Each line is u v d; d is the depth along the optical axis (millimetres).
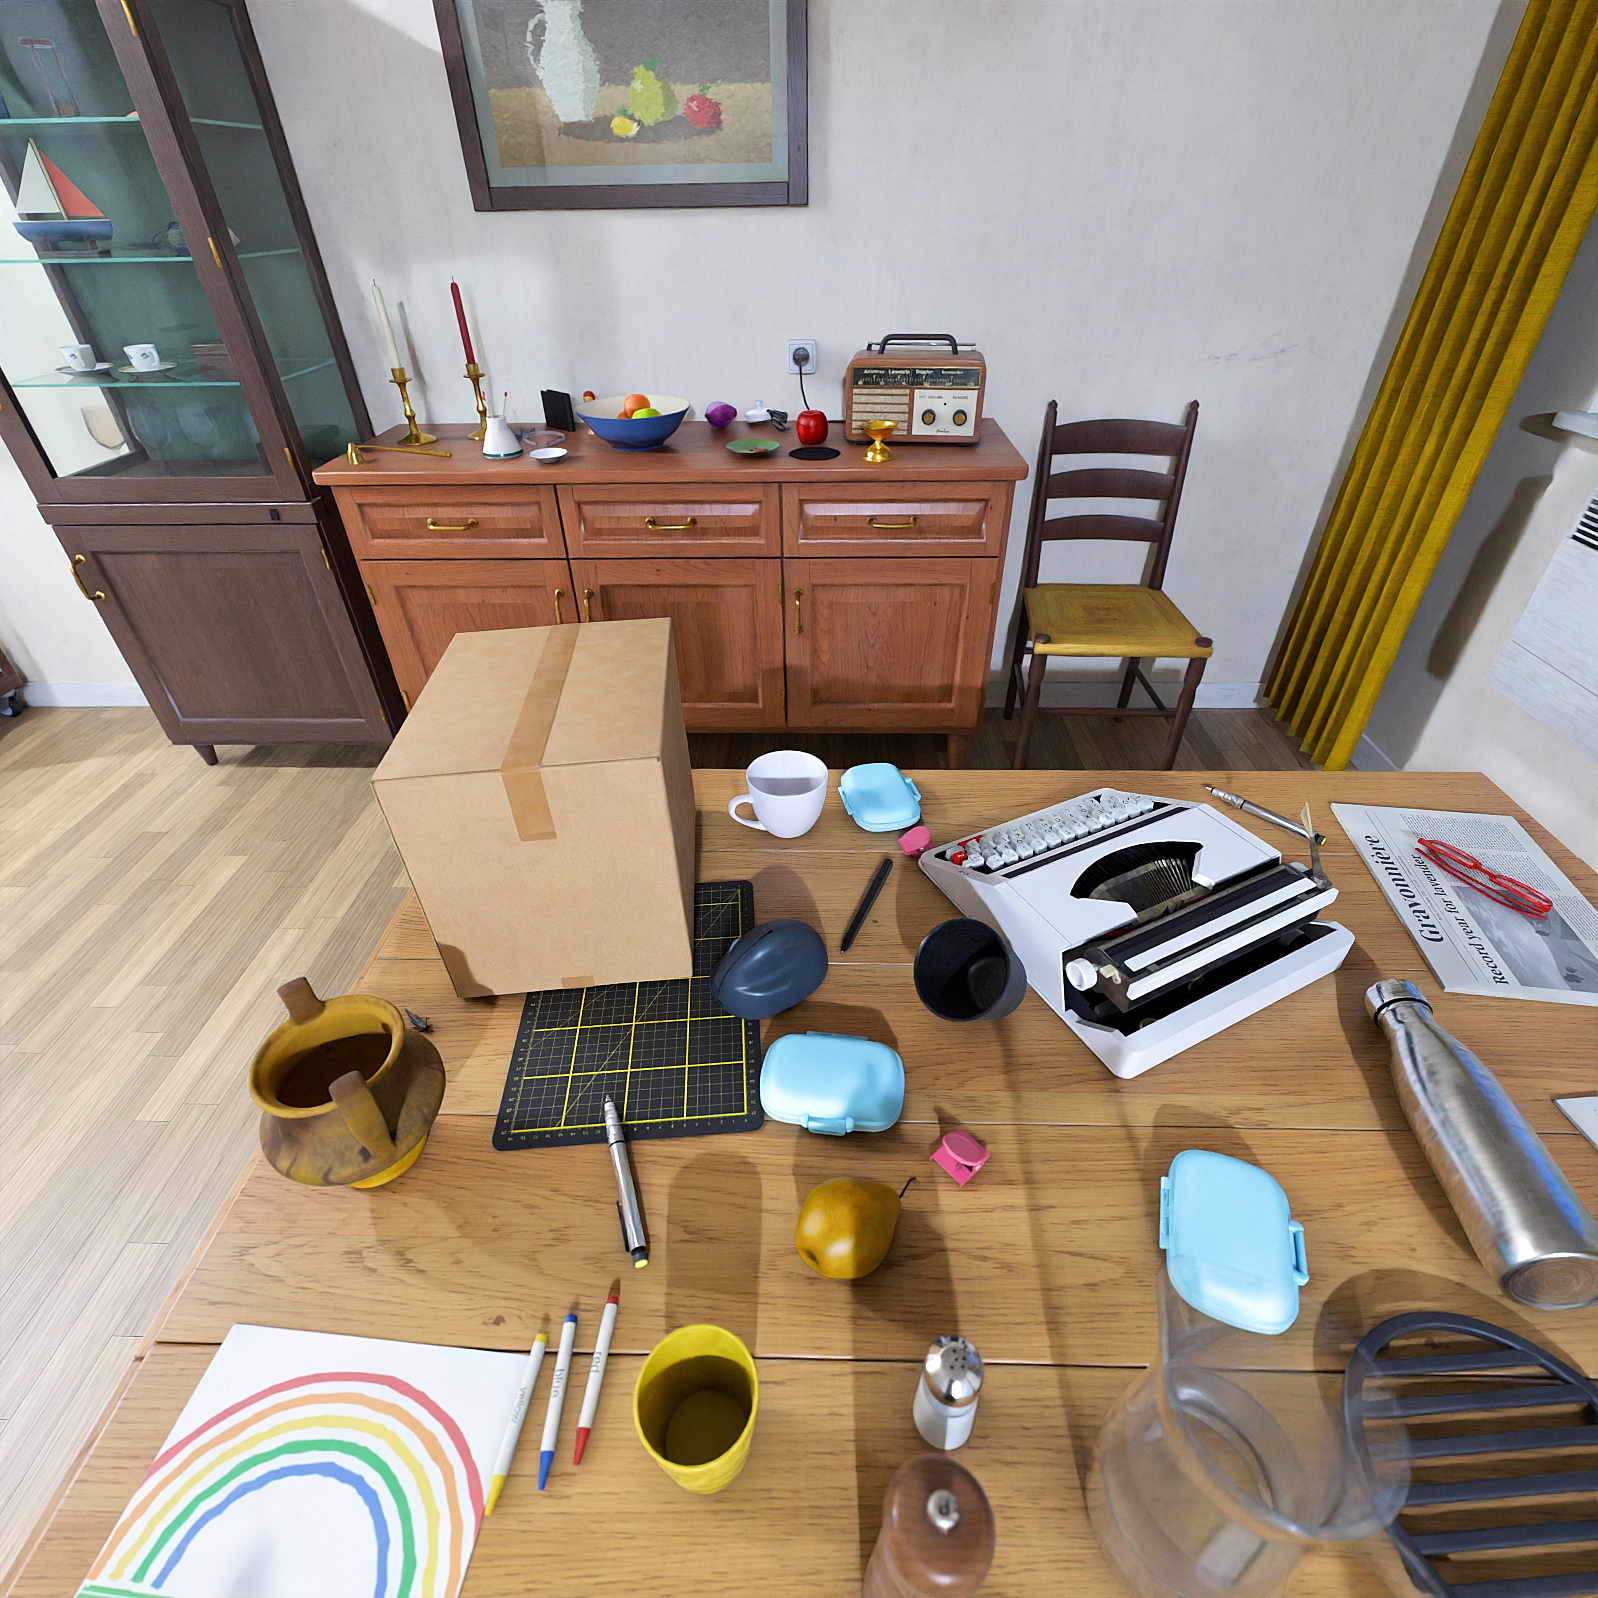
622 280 2007
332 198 1925
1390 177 1849
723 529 1884
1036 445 2204
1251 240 1924
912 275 1984
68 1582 455
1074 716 2621
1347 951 780
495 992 776
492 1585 452
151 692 2263
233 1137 1485
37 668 2696
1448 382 1813
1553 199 1529
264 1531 470
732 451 1910
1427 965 797
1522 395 1824
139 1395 526
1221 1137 657
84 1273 1300
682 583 1961
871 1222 551
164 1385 530
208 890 2018
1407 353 1923
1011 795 1031
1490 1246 541
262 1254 595
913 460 1824
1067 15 1706
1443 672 2053
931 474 1784
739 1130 666
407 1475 490
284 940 1878
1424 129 1798
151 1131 1497
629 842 689
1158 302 2003
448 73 1769
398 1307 565
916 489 1817
